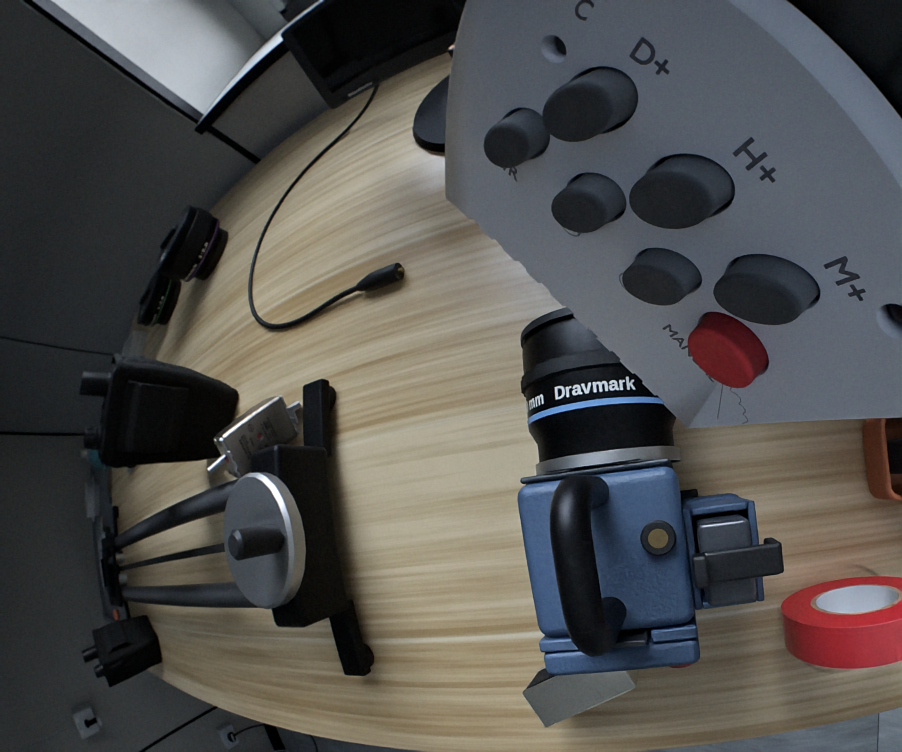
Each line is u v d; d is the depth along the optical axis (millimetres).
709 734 237
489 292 218
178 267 139
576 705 196
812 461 229
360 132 201
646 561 146
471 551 227
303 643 228
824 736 1186
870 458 219
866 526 232
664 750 1175
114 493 204
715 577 142
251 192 196
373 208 209
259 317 208
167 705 549
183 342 204
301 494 179
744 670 235
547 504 144
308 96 156
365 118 200
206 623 224
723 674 235
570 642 147
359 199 208
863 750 1194
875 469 215
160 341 199
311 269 210
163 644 223
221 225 196
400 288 215
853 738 1190
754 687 236
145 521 164
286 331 213
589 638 107
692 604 150
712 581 142
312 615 176
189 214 110
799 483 229
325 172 203
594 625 106
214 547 181
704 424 63
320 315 214
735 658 235
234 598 171
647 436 161
